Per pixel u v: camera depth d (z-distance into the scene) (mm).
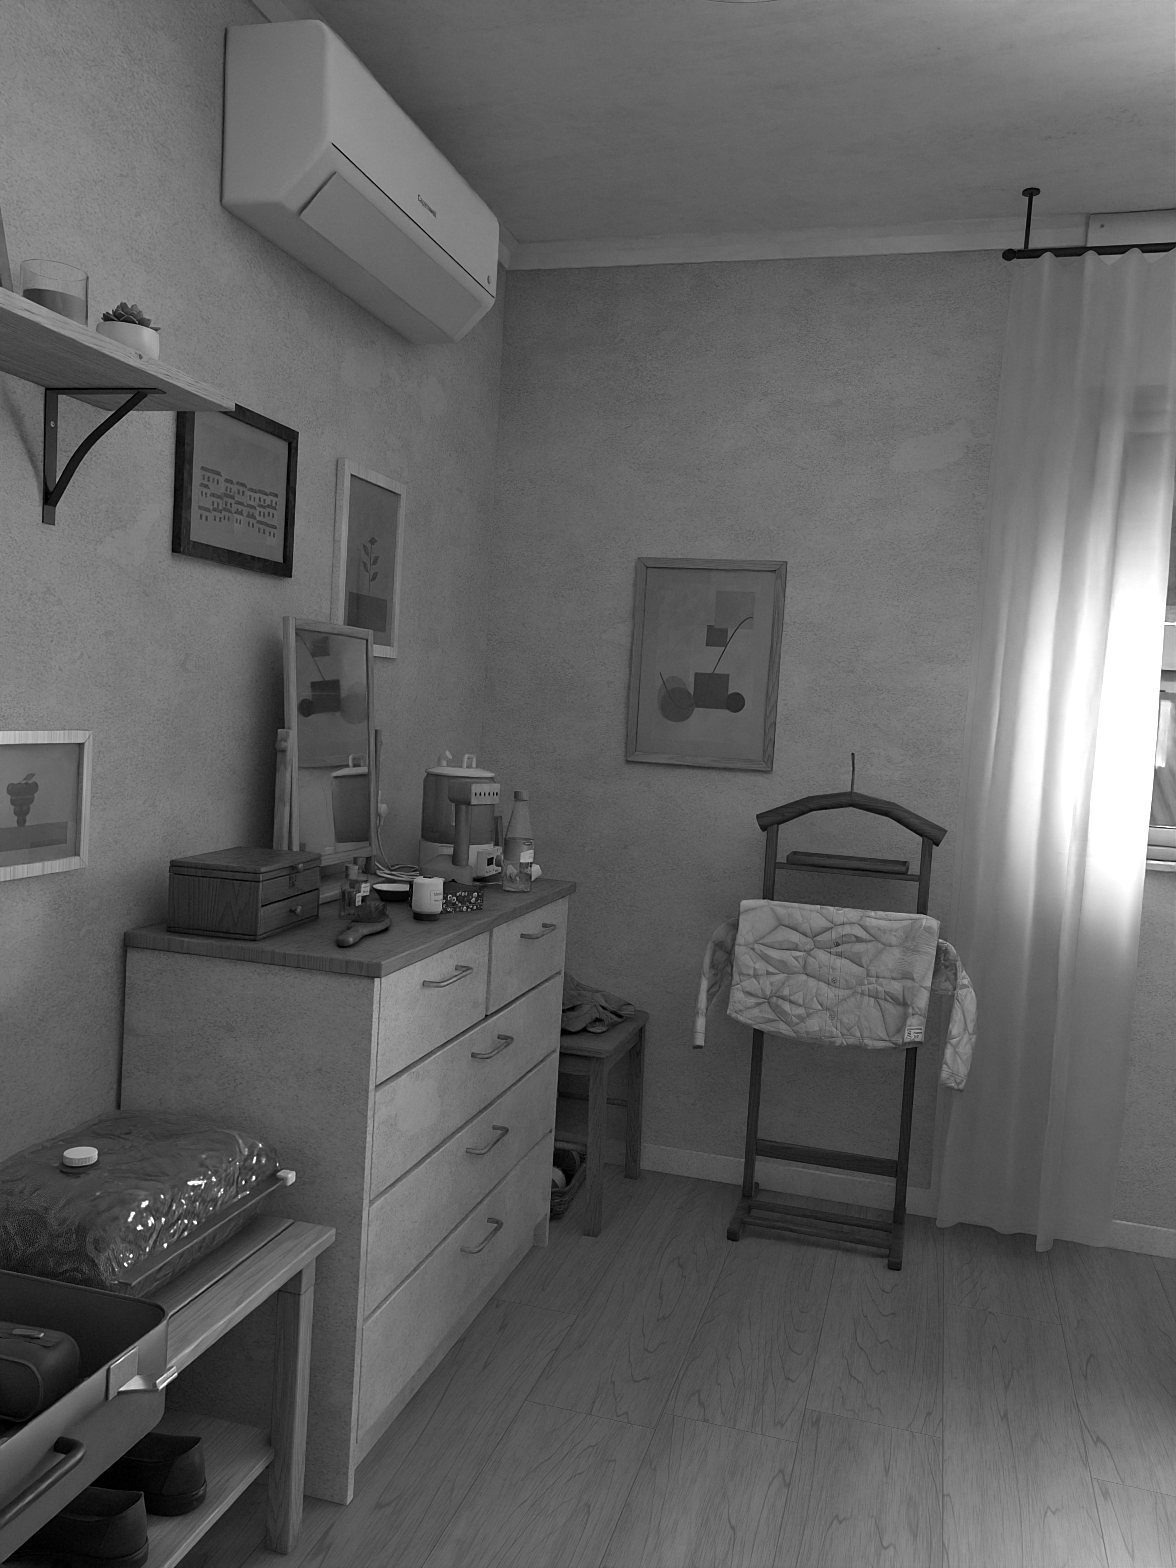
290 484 2362
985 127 2554
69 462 1751
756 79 2414
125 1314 1386
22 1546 1562
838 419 3171
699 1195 3243
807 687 3225
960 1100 2948
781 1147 3147
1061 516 2836
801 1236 3028
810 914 2939
